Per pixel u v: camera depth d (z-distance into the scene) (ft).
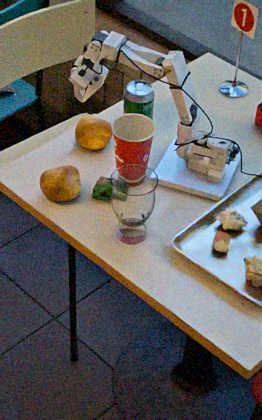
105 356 7.785
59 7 7.146
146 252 5.391
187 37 8.112
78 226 5.538
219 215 5.556
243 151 6.168
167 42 8.094
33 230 8.937
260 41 11.813
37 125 10.007
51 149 6.100
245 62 11.415
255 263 5.151
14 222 9.013
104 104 8.828
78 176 5.671
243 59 11.467
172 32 8.167
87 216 5.610
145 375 7.573
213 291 5.173
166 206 5.710
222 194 5.736
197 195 5.802
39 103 8.225
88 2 7.273
